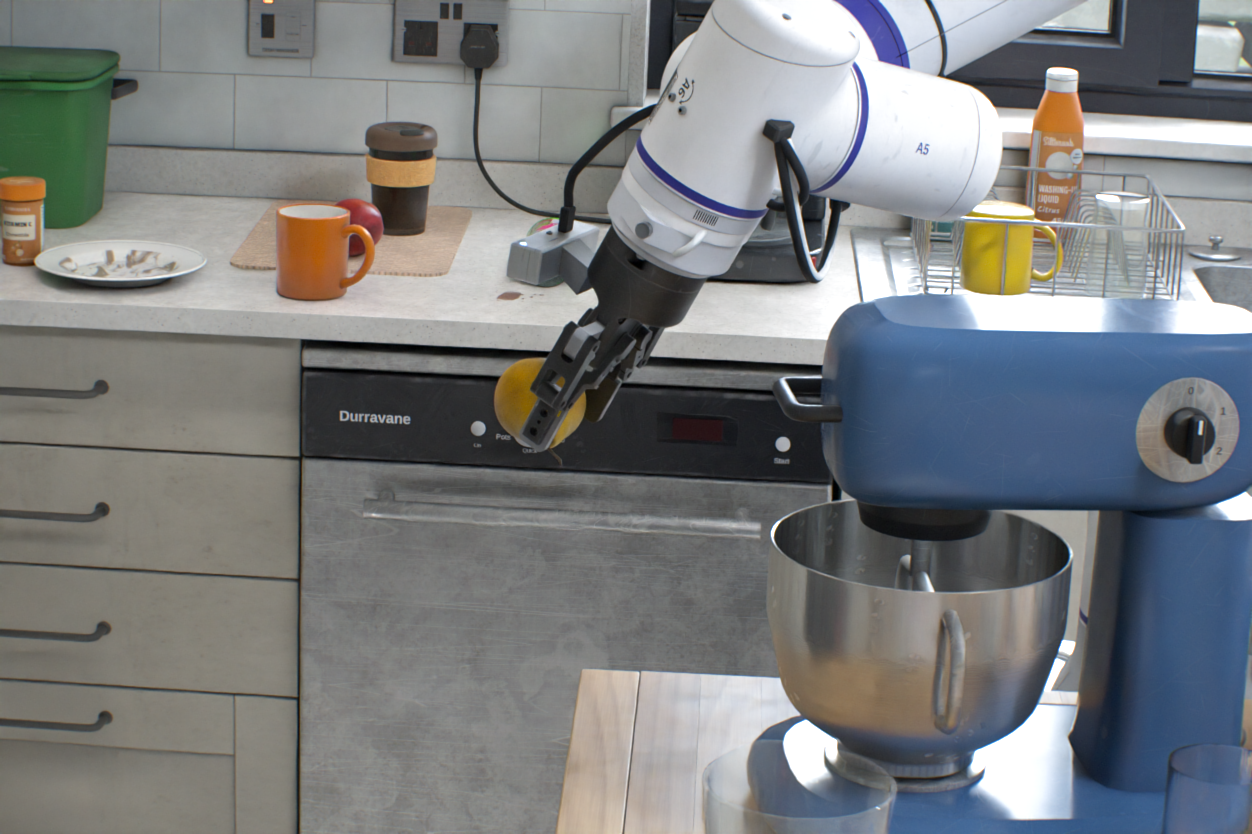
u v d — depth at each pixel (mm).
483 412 3260
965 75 3883
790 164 1919
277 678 3379
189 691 3394
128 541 3342
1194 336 1861
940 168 2005
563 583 3313
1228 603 1908
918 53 2156
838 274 3532
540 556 3306
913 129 1983
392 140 3568
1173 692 1919
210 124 3814
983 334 1845
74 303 3249
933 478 1856
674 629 3322
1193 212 3778
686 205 1942
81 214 3616
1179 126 3845
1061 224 3344
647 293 1986
